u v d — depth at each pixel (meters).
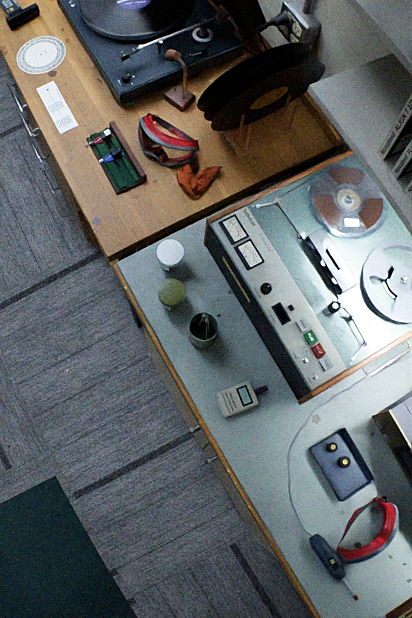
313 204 1.251
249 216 1.250
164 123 1.463
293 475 1.253
